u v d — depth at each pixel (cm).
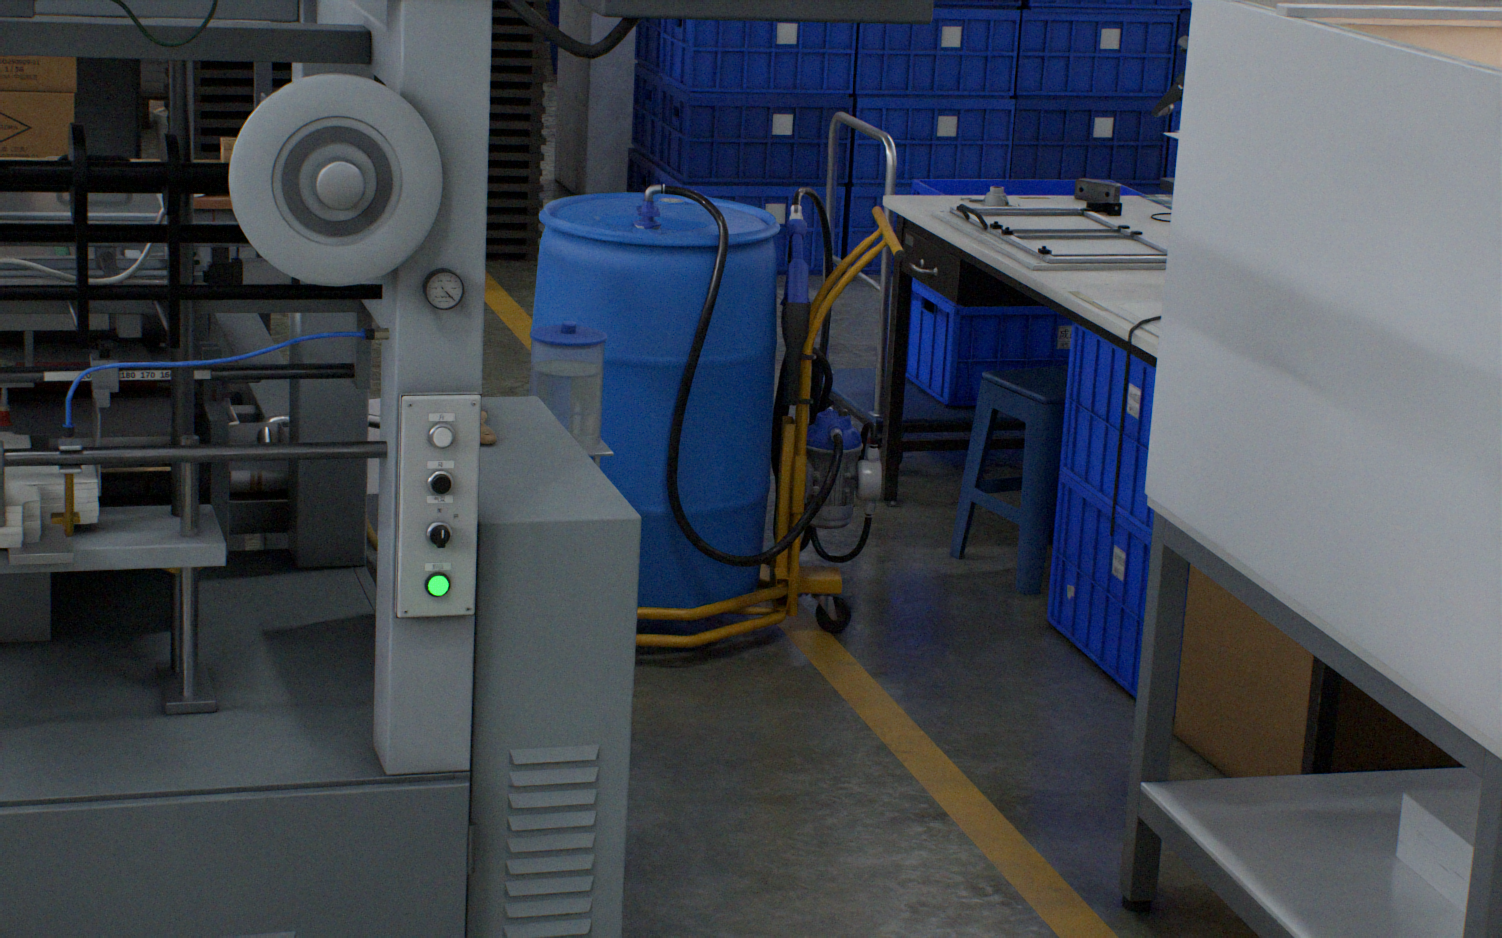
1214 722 541.2
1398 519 377.2
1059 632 617.0
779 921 462.4
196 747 329.6
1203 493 437.4
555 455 350.2
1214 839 445.1
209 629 370.5
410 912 326.7
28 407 367.9
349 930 325.1
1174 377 447.4
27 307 336.3
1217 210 430.9
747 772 526.0
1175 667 463.3
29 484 331.8
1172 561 457.9
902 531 686.8
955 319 735.1
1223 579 434.6
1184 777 535.9
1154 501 457.3
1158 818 460.6
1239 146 423.1
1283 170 409.0
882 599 633.2
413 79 303.1
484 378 816.8
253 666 357.5
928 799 517.8
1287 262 408.1
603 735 332.1
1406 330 374.3
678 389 567.0
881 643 603.1
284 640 367.7
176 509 344.1
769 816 505.8
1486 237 354.3
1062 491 612.2
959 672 587.6
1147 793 464.8
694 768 526.5
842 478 595.8
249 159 298.0
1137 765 468.6
